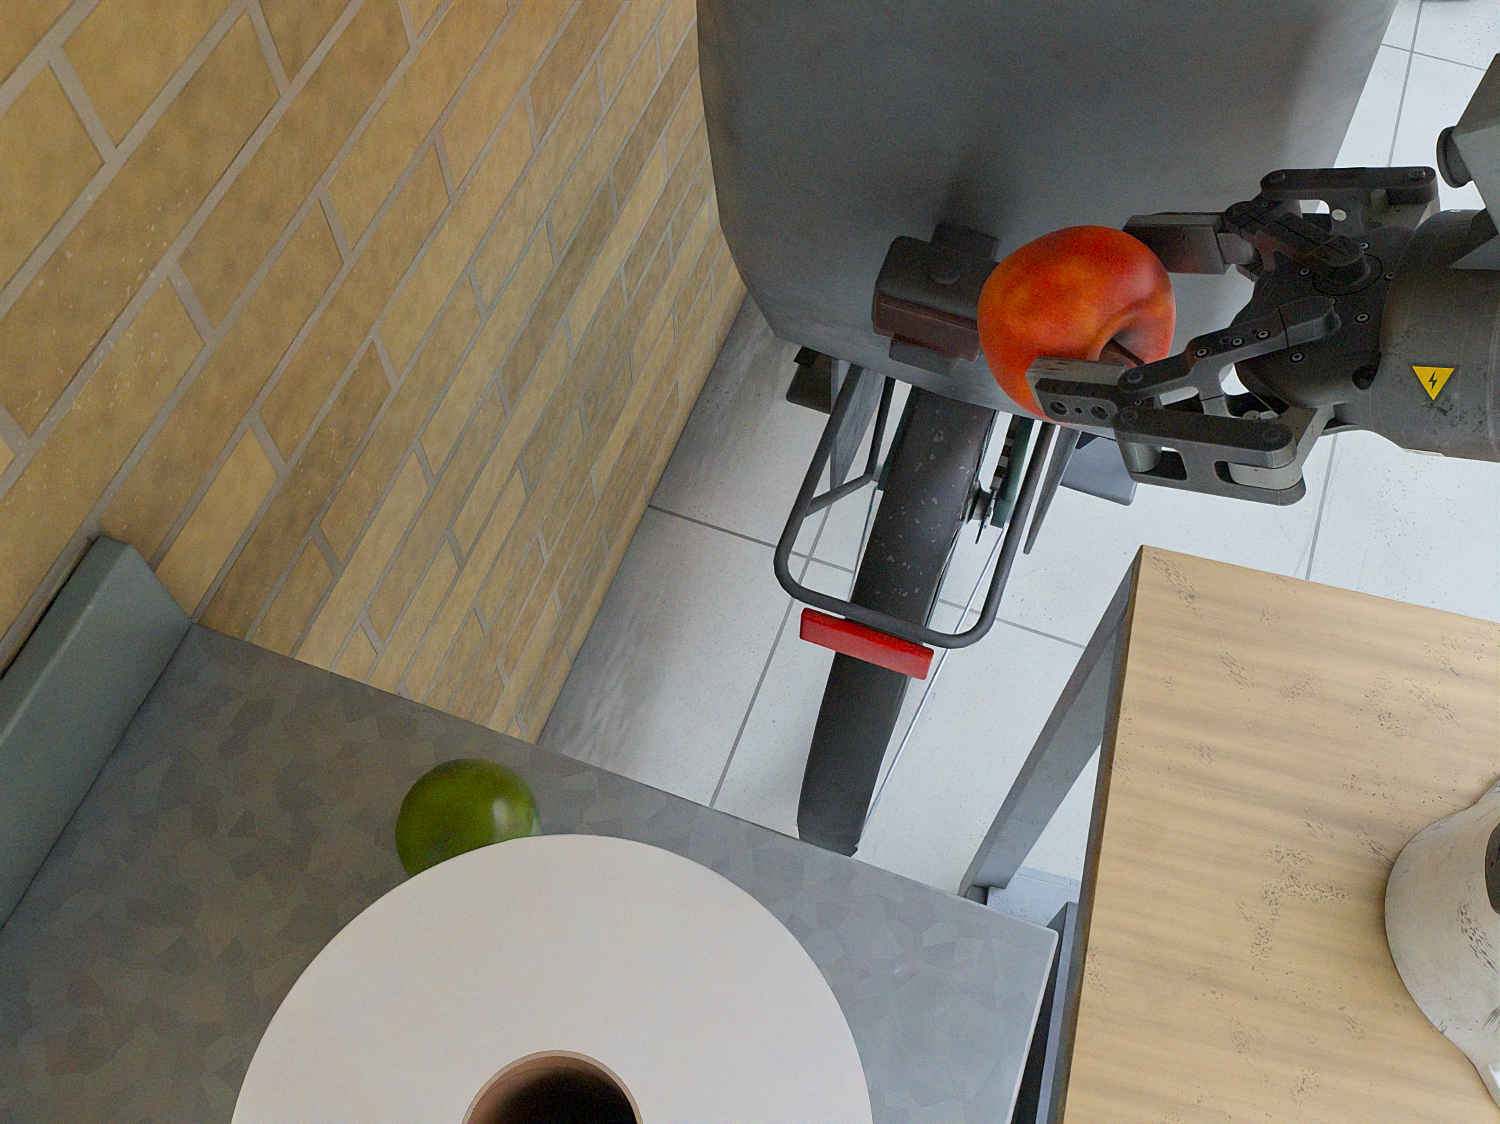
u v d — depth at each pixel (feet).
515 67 3.264
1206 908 2.433
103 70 1.970
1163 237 1.677
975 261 2.010
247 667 2.481
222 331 2.454
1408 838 2.498
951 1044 2.194
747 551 5.748
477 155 3.217
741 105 2.110
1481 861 2.214
